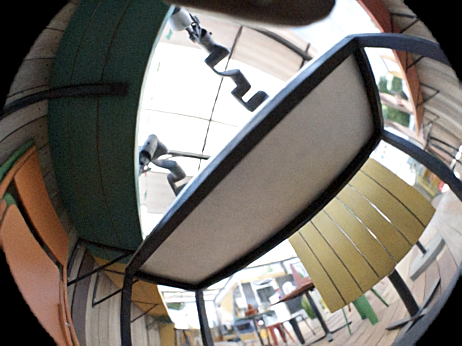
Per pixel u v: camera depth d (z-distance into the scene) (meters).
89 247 0.461
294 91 0.248
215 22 1.256
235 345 2.406
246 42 1.536
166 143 2.049
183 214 0.340
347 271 0.476
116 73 0.216
